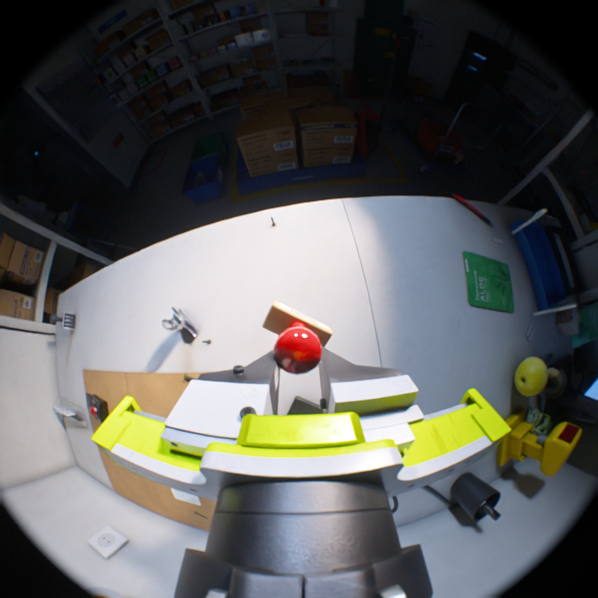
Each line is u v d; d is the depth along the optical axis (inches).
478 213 11.88
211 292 12.78
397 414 2.62
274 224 13.22
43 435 7.36
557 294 9.17
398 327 11.17
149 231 59.35
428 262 11.76
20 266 9.24
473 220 12.05
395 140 58.31
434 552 3.70
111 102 32.63
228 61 47.12
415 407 2.68
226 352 11.87
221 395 2.74
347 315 11.63
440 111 64.88
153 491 9.61
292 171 50.95
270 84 67.76
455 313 10.87
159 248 14.18
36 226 10.78
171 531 7.44
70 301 15.07
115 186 63.66
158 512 8.97
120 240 61.29
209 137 57.11
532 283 10.05
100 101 23.98
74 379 12.80
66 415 10.07
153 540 5.52
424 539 5.32
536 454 4.04
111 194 72.32
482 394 9.37
